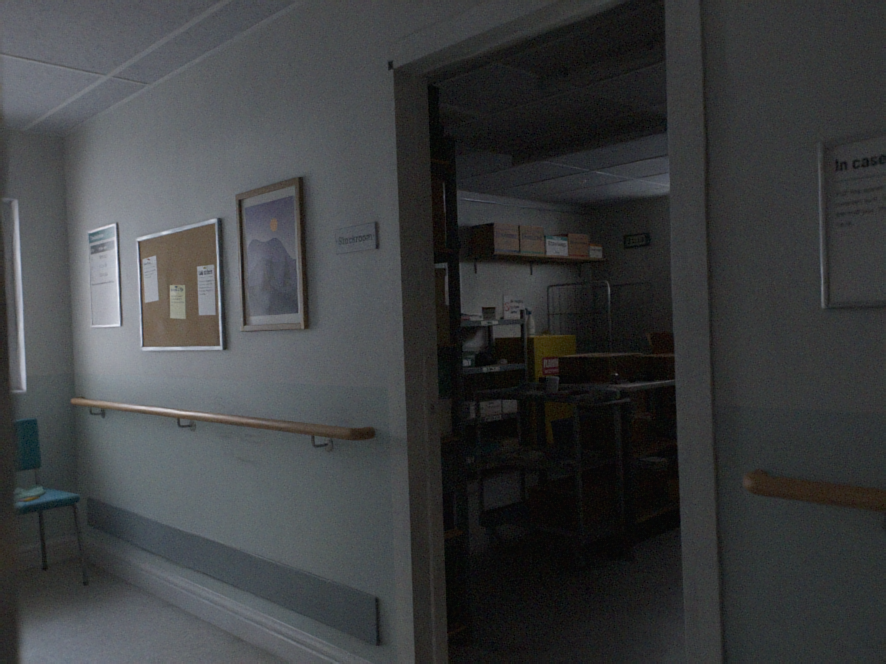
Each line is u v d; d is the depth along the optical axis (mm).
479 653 2961
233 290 3191
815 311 1554
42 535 4242
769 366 1622
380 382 2533
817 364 1554
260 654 3032
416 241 2473
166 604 3638
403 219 2437
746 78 1638
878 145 1459
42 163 4417
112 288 4056
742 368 1663
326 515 2773
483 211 6948
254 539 3134
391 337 2468
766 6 1606
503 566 3998
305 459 2857
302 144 2803
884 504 1400
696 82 1705
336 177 2666
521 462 4097
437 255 2963
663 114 4444
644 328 7650
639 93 4030
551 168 5888
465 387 6748
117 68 3384
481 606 3447
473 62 3455
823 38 1529
